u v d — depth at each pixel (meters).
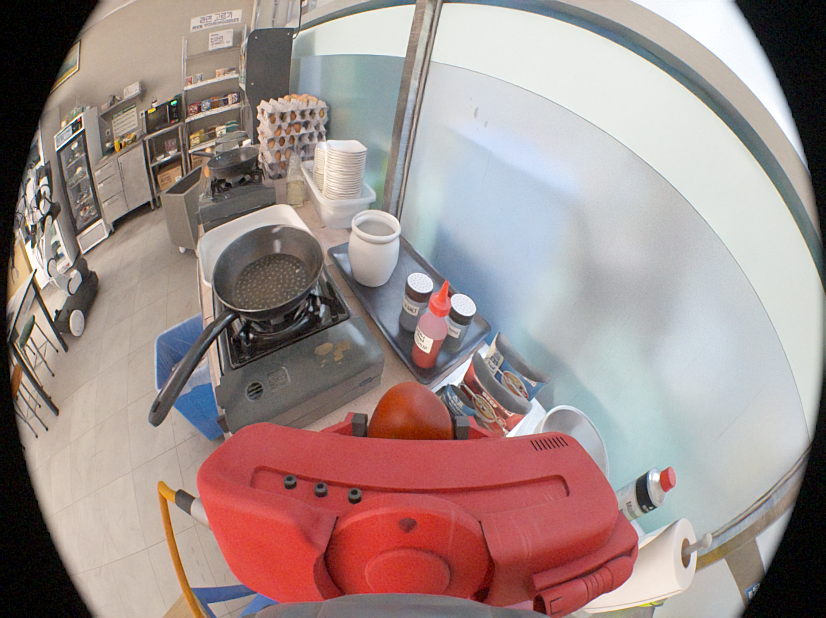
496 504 0.086
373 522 0.067
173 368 0.807
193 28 1.289
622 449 1.471
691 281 1.906
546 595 0.051
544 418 0.425
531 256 0.801
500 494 0.092
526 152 0.946
